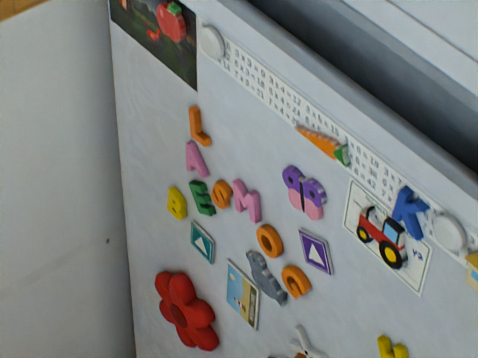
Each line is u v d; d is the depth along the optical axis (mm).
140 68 1224
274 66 1024
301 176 1067
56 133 1319
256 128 1096
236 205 1177
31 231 1385
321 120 1004
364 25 898
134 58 1224
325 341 1179
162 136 1255
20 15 1188
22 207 1352
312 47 1037
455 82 847
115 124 1375
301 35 1042
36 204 1364
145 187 1349
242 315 1294
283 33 997
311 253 1112
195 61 1127
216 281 1314
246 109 1094
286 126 1053
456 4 810
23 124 1278
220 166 1184
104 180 1419
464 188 893
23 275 1421
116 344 1634
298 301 1185
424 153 912
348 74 1014
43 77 1257
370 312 1086
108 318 1587
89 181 1402
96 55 1290
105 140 1379
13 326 1464
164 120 1235
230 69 1083
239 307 1291
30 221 1374
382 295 1056
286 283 1169
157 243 1394
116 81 1282
